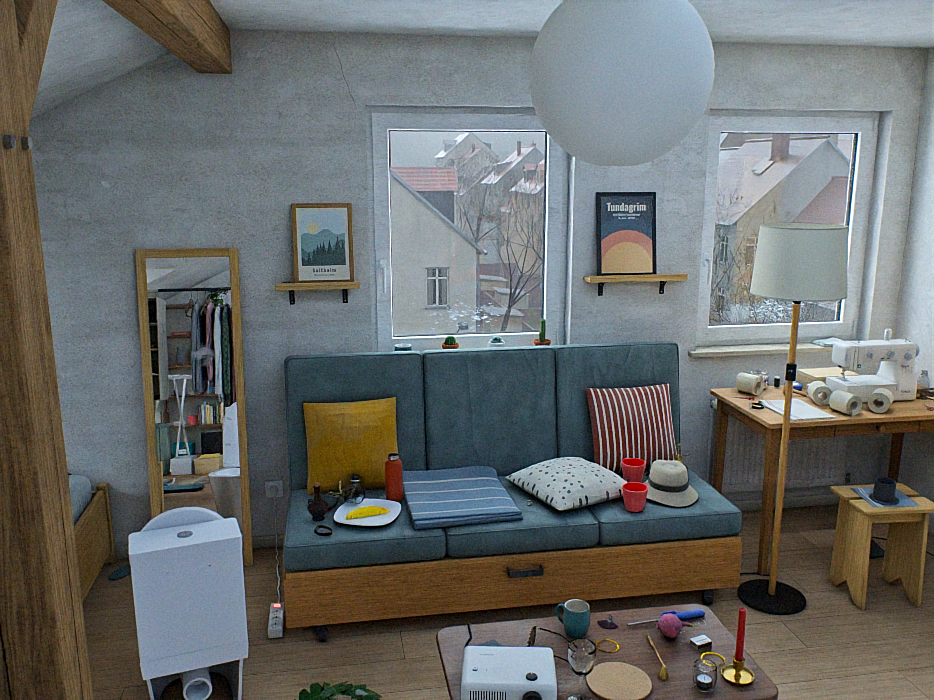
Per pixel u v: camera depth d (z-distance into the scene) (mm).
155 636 2507
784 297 3124
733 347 4283
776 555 3497
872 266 4314
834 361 3897
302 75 3606
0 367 1033
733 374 4278
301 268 3728
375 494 3590
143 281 3645
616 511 3413
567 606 2550
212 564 2529
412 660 3110
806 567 3826
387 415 3673
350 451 3576
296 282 3722
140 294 3648
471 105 3766
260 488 3975
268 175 3671
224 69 3397
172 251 3654
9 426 1050
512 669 2200
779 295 3136
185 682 2670
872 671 3040
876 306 4335
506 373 3848
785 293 3121
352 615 3226
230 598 2573
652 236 3993
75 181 3541
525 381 3865
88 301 3655
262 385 3869
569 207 4002
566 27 1890
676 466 3549
